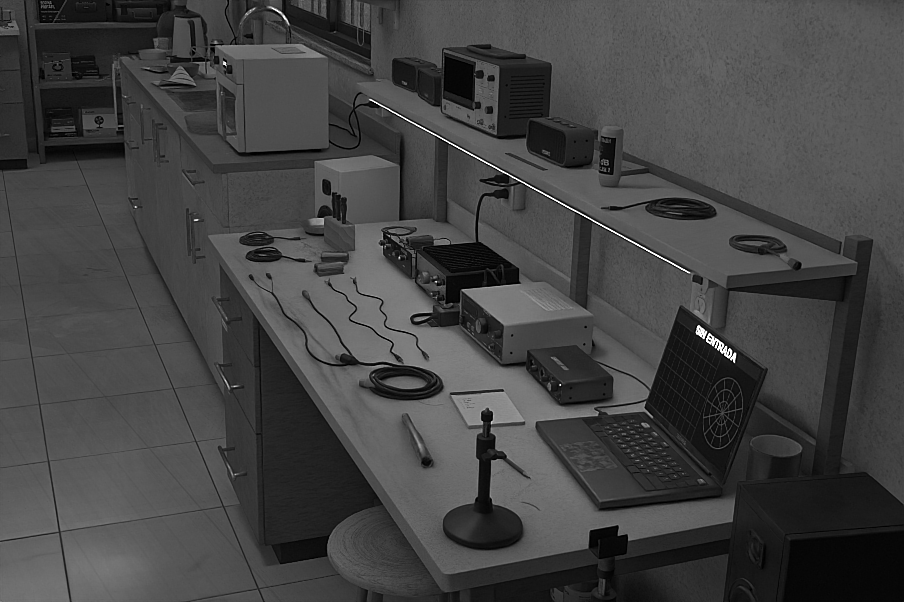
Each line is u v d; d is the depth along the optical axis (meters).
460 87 2.694
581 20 2.654
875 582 1.583
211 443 3.854
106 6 7.737
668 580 2.532
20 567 3.133
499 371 2.386
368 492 3.193
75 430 3.917
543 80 2.558
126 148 6.228
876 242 1.836
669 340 2.138
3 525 3.331
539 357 2.327
